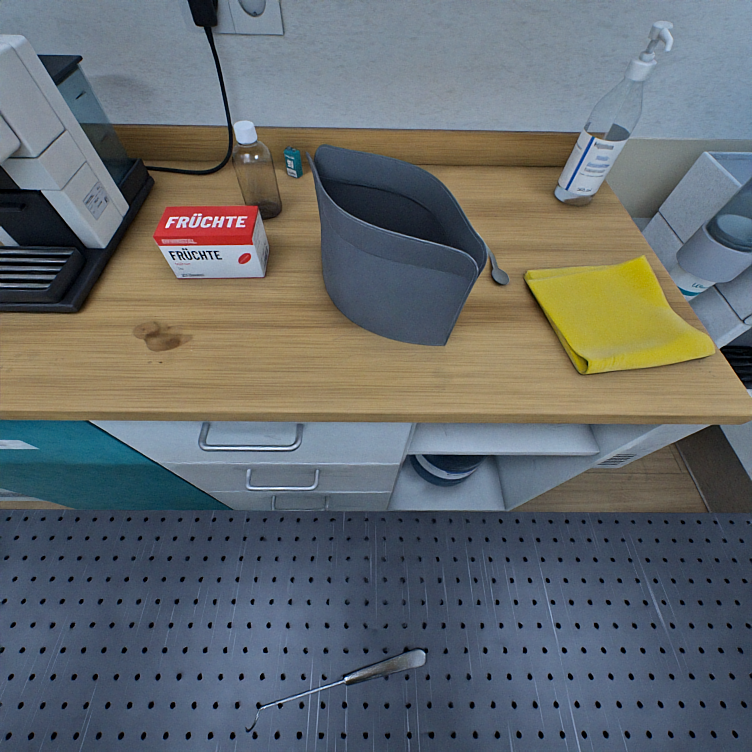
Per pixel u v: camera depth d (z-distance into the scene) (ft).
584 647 1.442
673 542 1.661
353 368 1.438
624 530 1.686
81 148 1.559
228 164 2.279
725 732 1.312
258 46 1.852
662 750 1.283
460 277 1.182
